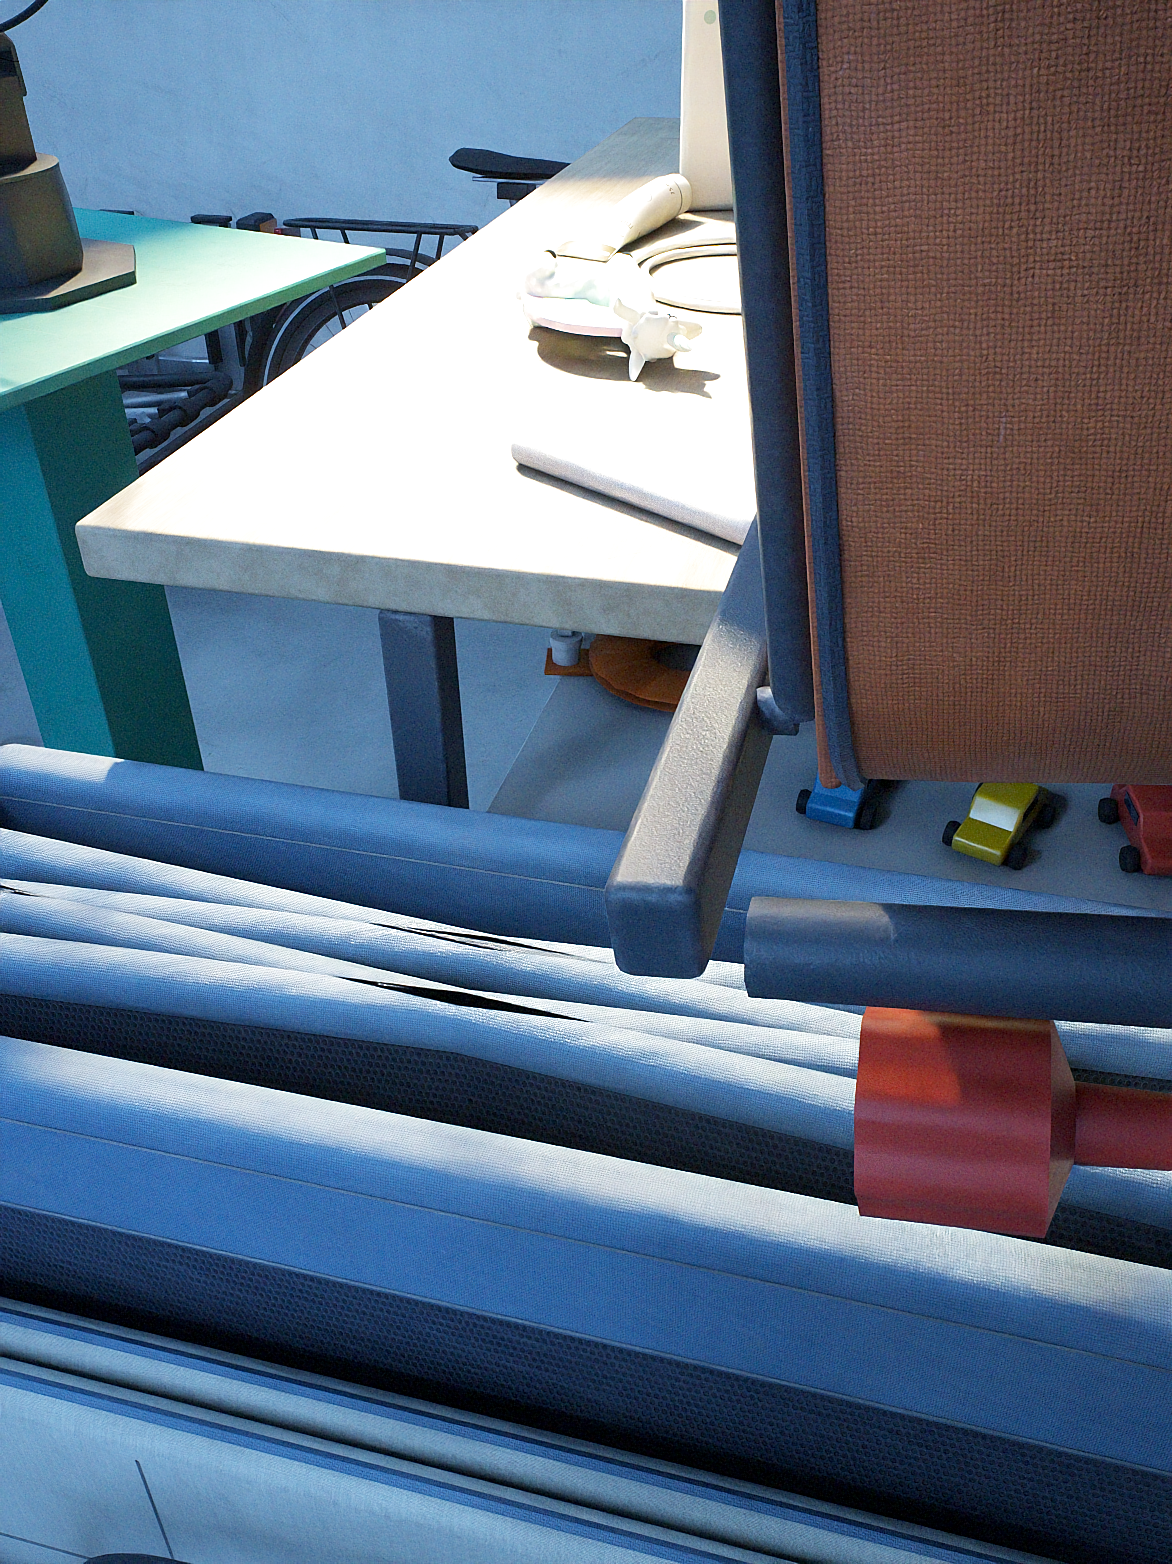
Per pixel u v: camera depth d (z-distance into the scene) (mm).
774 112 247
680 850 269
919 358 201
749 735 308
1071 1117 255
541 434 724
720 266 1063
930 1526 530
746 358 276
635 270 908
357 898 667
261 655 2202
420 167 2534
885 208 192
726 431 723
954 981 241
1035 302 190
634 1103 544
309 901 599
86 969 569
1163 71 170
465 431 775
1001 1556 477
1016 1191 249
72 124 2662
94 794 676
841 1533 484
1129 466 199
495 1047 538
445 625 672
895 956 243
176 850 681
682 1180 466
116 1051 605
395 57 2437
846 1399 482
